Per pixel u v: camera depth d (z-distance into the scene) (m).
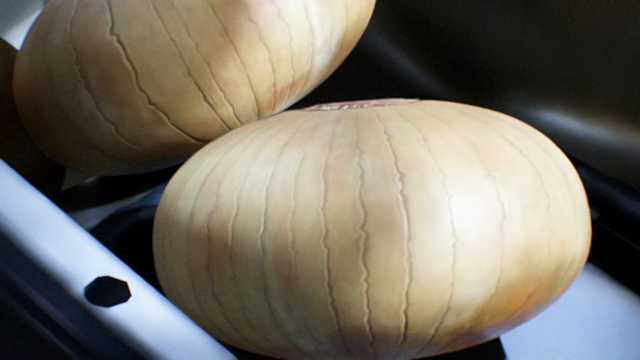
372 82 0.504
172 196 0.351
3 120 0.420
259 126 0.353
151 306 0.256
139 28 0.378
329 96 0.503
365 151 0.331
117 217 0.407
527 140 0.348
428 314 0.327
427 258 0.323
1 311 0.301
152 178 0.427
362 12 0.403
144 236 0.410
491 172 0.333
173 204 0.349
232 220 0.333
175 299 0.351
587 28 0.454
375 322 0.327
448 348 0.344
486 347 0.393
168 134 0.388
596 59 0.456
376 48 0.509
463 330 0.335
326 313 0.327
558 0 0.458
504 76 0.482
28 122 0.404
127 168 0.403
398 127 0.337
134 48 0.378
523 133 0.351
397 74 0.504
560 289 0.349
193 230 0.339
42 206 0.270
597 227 0.429
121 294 0.267
